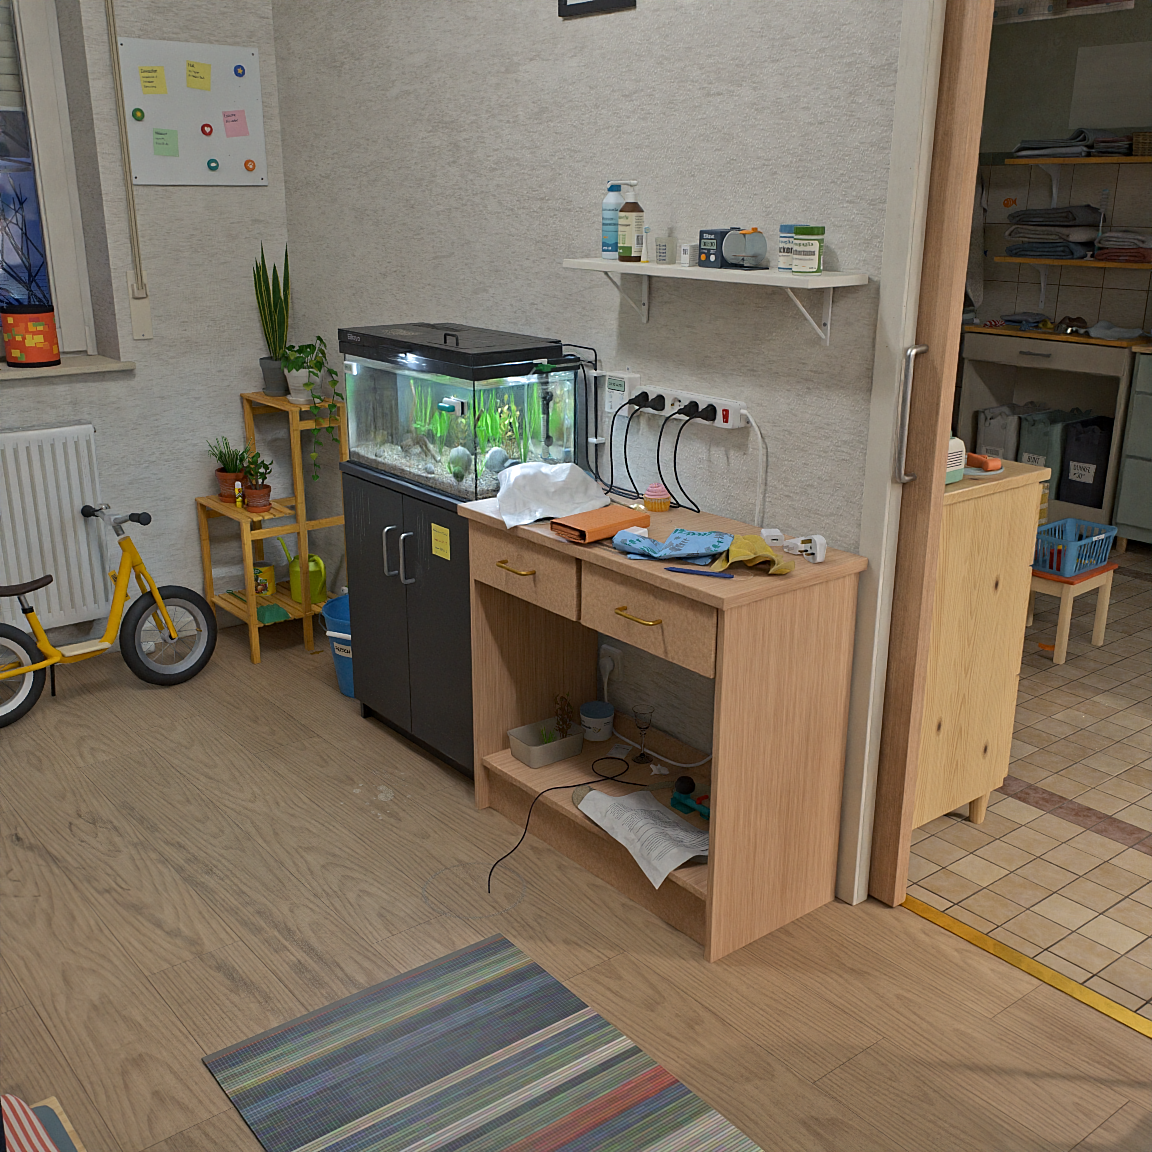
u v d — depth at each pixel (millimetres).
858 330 2343
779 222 2442
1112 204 5287
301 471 3858
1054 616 4382
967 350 5472
